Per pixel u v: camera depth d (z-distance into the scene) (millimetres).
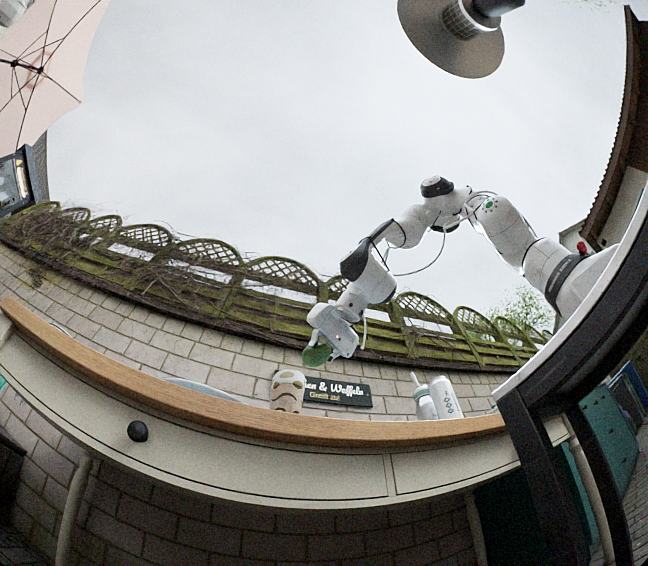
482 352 2084
